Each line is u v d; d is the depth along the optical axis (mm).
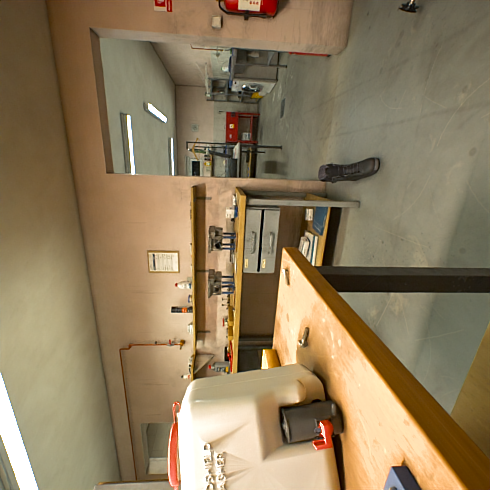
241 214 1613
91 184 2113
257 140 6615
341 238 1930
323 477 231
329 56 2219
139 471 3260
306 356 347
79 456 2270
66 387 2052
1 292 1420
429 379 1104
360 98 1705
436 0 1109
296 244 2401
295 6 1818
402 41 1315
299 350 377
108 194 2147
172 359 2733
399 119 1325
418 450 152
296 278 399
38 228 1698
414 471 155
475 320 912
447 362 1019
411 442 157
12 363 1506
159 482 659
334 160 2078
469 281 460
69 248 2054
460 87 988
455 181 1001
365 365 208
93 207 2174
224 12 1734
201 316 2585
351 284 447
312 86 2626
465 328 948
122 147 3105
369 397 202
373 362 203
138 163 3715
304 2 1813
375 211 1514
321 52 2026
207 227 2293
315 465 233
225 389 270
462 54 983
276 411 250
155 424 4557
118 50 2927
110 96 2744
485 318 878
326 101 2263
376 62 1535
